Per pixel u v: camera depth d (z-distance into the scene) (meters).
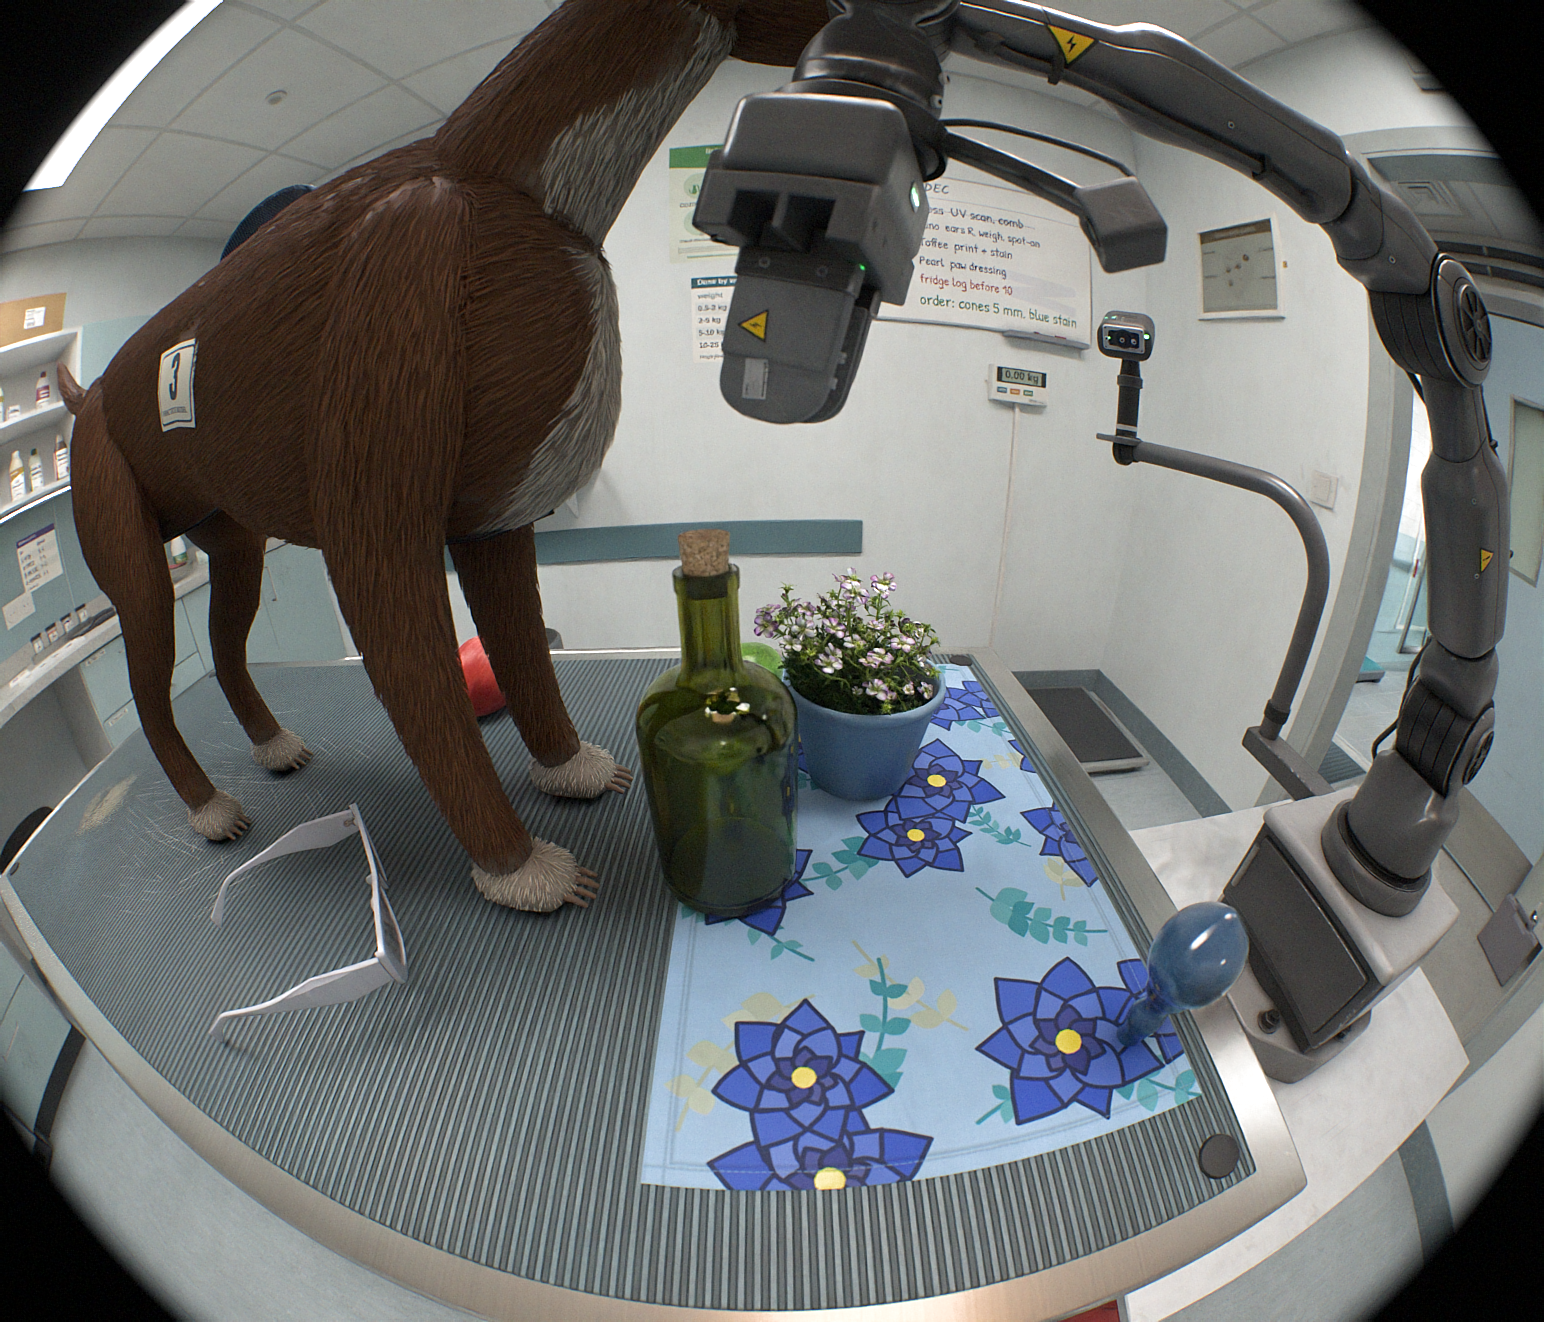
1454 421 0.095
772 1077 0.196
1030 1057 0.192
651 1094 0.187
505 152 0.130
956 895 0.289
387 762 0.400
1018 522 1.843
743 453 1.744
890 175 0.110
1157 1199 0.108
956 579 1.948
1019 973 0.236
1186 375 1.321
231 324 0.125
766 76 1.084
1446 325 0.065
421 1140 0.144
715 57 0.137
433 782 0.234
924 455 1.742
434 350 0.148
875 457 1.749
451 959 0.241
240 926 0.219
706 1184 0.149
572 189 0.153
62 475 0.568
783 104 0.101
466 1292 0.083
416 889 0.282
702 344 1.568
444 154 0.124
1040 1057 0.191
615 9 0.097
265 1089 0.132
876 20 0.089
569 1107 0.176
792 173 0.114
